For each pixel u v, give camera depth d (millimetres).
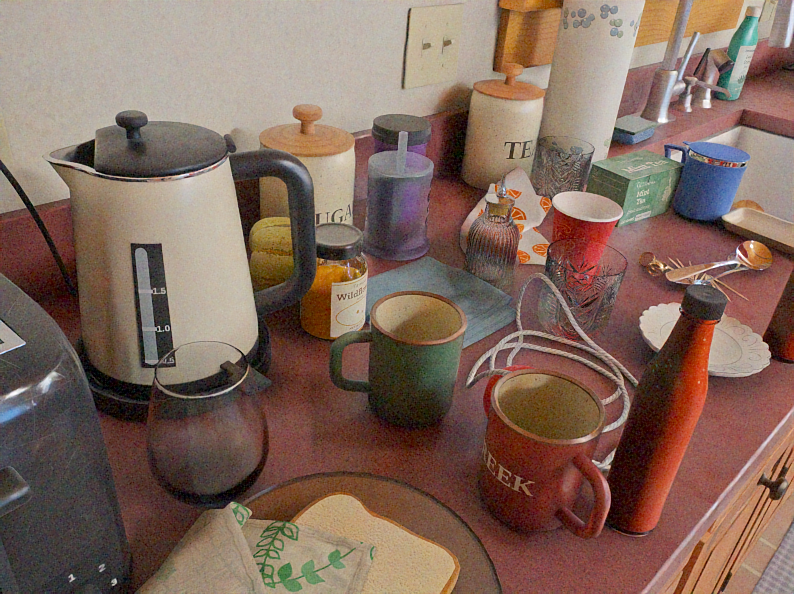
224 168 548
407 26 966
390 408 591
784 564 1618
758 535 1431
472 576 457
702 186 1006
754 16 1612
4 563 347
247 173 573
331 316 681
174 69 749
